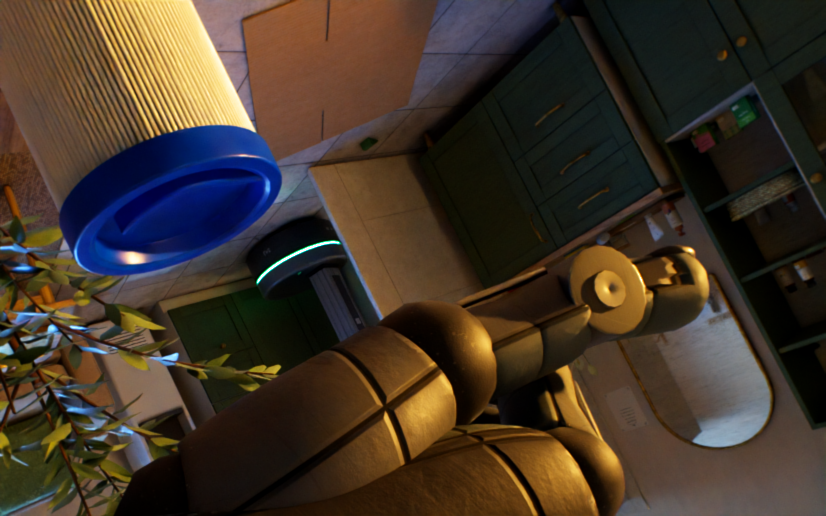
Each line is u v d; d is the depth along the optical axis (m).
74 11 0.298
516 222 2.817
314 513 0.093
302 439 0.097
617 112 2.364
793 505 2.762
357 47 2.113
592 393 3.291
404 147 3.144
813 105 2.258
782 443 2.715
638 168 2.373
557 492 0.105
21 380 0.629
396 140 3.016
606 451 0.117
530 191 2.715
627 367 3.109
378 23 2.040
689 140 2.482
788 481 2.746
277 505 0.093
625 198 2.441
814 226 2.366
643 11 2.260
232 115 0.321
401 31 2.145
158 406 3.468
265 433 0.098
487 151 2.810
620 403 3.192
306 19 1.852
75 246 0.316
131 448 3.502
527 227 2.786
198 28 0.334
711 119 2.330
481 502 0.099
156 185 0.296
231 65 1.905
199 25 0.338
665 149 2.361
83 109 0.296
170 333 3.623
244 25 1.750
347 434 0.099
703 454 2.975
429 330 0.117
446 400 0.112
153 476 0.100
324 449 0.097
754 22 2.045
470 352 0.118
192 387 3.638
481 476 0.102
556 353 0.130
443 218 3.217
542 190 2.675
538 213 2.720
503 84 2.651
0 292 2.203
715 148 2.516
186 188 0.315
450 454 0.105
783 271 2.373
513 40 2.601
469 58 2.571
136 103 0.295
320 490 0.095
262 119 2.265
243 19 1.740
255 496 0.093
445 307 0.121
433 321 0.118
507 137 2.713
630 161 2.386
